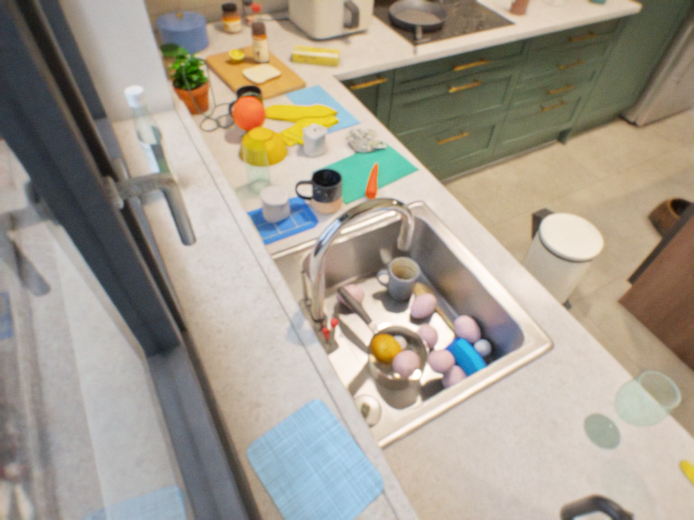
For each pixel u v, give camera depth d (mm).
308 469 640
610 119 3267
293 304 820
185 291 824
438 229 1198
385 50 1845
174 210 498
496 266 1130
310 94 1590
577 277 1940
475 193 2688
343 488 626
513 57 2187
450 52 1909
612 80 2801
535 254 1967
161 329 599
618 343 2071
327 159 1366
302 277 889
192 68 1360
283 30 1910
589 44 2417
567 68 2468
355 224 1190
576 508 659
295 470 638
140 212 884
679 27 2760
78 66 975
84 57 1008
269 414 688
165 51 1525
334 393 716
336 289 1265
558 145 3057
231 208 968
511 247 2422
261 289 837
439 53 1882
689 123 3340
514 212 2601
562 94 2620
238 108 1330
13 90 327
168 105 1181
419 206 1251
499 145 2663
